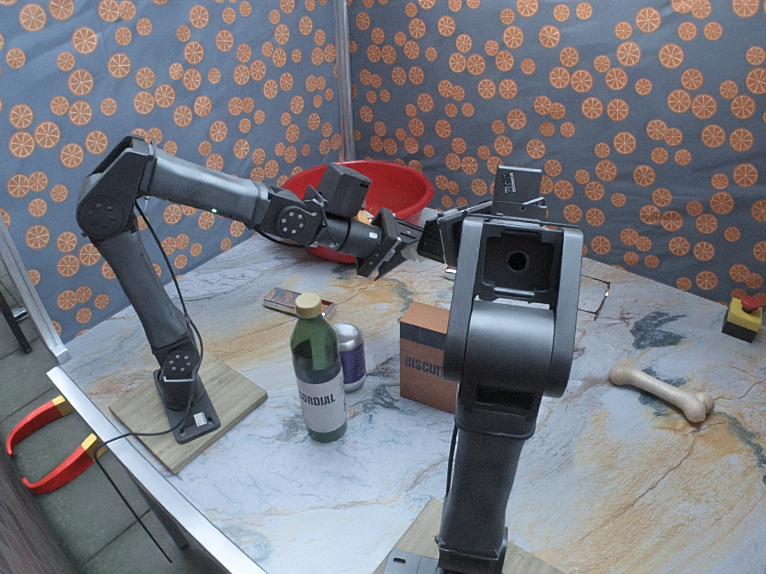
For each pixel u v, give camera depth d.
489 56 1.074
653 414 0.776
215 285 1.113
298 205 0.683
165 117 0.967
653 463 0.698
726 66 0.788
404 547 0.595
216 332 0.976
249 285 1.110
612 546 0.595
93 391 0.840
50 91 0.756
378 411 0.805
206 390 0.823
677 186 0.961
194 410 0.773
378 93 1.315
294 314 1.012
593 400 0.809
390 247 0.766
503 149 1.175
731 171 0.875
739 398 0.790
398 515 0.651
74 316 0.947
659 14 0.816
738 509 0.617
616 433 0.749
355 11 1.220
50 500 1.532
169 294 1.088
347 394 0.837
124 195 0.549
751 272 0.940
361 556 0.603
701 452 0.706
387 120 1.344
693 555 0.571
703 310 1.000
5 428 1.787
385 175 1.350
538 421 0.778
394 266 0.850
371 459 0.728
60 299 0.909
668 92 0.880
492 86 1.108
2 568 0.599
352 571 0.586
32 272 0.843
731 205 0.906
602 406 0.797
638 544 0.594
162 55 0.906
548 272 0.363
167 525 1.323
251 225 0.664
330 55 1.283
